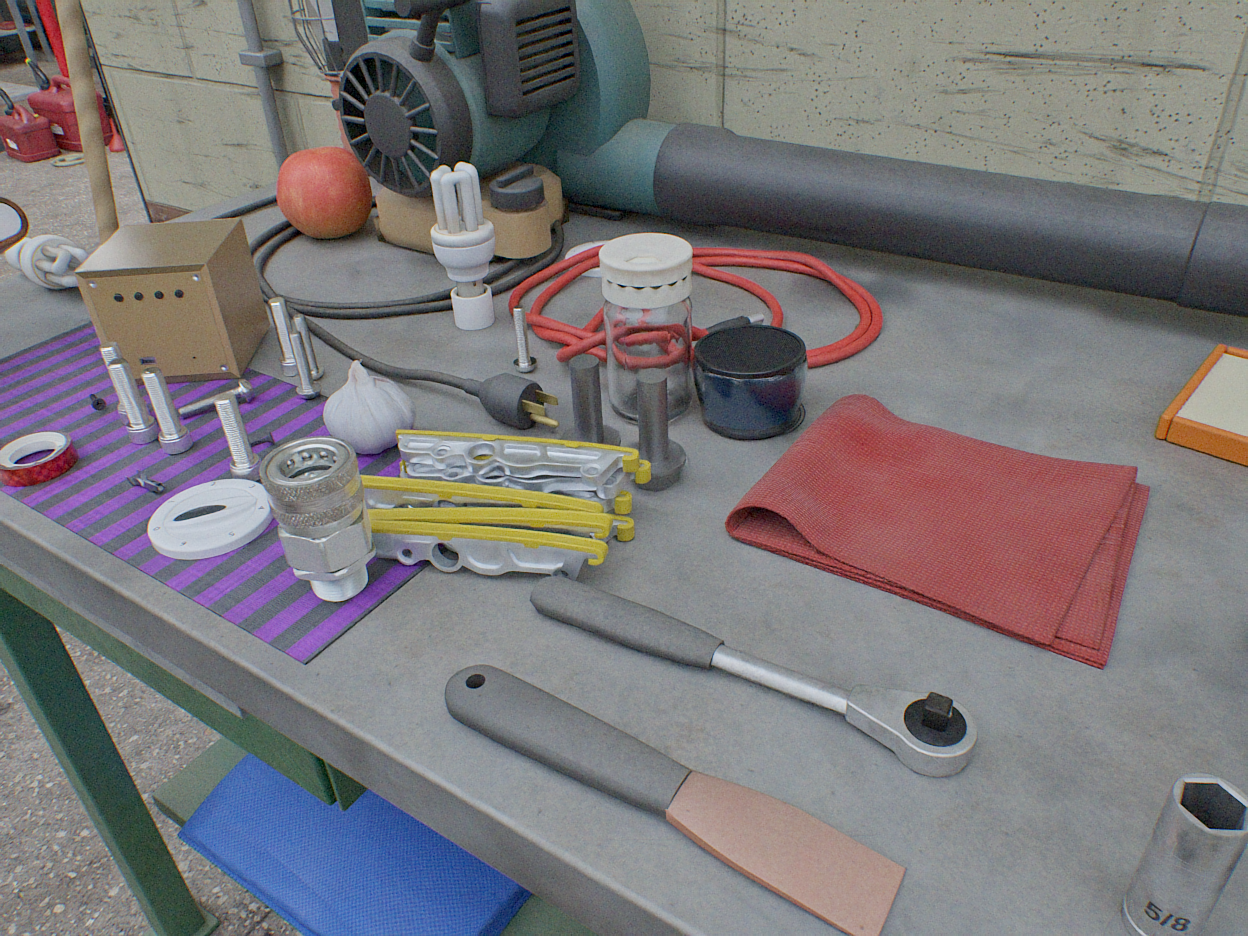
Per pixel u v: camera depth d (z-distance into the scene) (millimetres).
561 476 491
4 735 1419
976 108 767
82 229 3254
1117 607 432
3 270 2972
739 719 393
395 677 421
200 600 467
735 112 885
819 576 463
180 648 468
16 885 1213
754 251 782
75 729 929
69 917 1174
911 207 702
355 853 973
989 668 410
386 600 463
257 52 1177
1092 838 341
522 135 793
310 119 1217
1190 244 616
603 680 414
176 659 479
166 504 523
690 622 441
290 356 652
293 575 479
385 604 461
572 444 494
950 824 349
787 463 510
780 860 331
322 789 557
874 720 373
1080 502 489
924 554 462
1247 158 682
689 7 861
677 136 799
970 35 743
